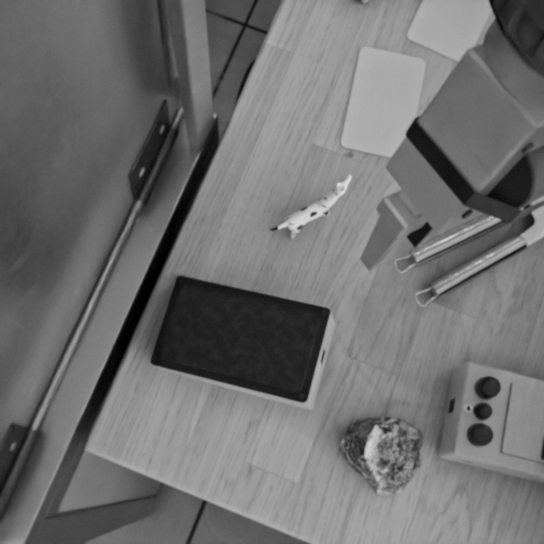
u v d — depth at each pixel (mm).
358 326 631
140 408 608
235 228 649
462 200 375
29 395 564
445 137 371
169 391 613
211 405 611
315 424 610
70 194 477
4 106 341
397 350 627
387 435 563
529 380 584
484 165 359
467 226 640
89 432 655
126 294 632
